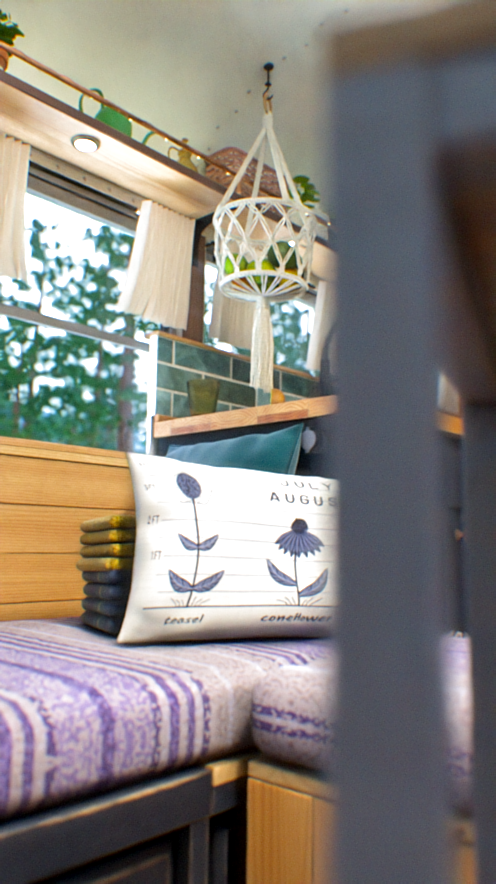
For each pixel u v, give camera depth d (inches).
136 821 29.86
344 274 7.39
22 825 26.44
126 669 34.19
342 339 7.30
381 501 6.92
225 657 38.83
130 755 30.03
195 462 61.27
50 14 63.49
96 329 71.68
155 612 40.82
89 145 64.66
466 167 7.63
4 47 56.86
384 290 7.21
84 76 68.88
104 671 33.63
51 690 29.87
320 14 69.67
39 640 42.93
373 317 7.21
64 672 32.98
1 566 56.25
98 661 36.15
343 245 7.44
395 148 7.38
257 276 68.21
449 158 7.46
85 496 62.52
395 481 6.90
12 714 27.22
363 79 7.62
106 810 28.84
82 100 65.74
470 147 7.25
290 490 45.17
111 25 66.12
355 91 7.63
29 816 27.31
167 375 75.02
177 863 32.41
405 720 6.56
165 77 72.40
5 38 59.69
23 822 26.72
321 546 44.94
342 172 7.56
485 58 7.22
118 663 35.64
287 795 31.63
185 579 41.12
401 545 6.80
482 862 18.46
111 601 45.38
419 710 6.53
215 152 79.05
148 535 42.10
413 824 6.42
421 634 6.62
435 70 7.40
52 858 26.94
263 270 67.16
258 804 32.63
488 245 12.18
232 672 36.07
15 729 26.63
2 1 61.16
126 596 44.61
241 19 68.77
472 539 19.65
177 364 76.19
